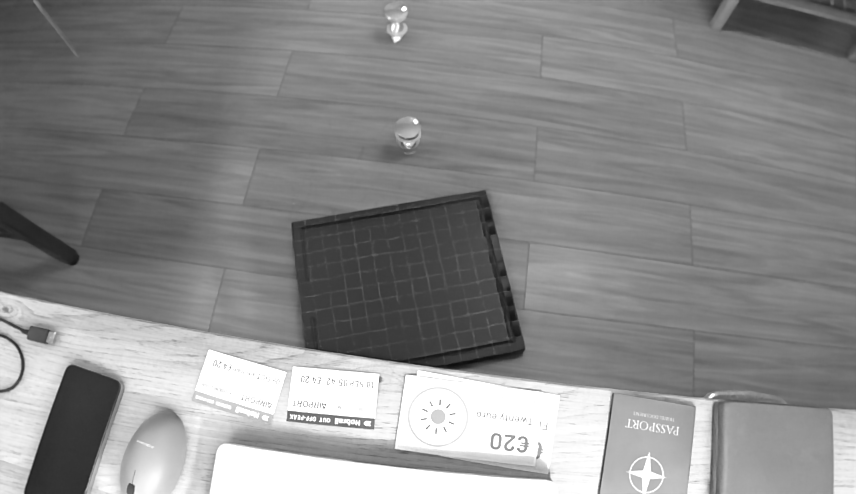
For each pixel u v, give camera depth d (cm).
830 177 146.0
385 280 128.6
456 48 158.2
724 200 142.1
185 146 145.2
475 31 160.8
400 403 50.8
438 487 46.2
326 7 163.8
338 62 155.8
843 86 159.1
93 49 158.5
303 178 142.0
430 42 158.9
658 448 49.0
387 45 158.2
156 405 50.0
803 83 158.5
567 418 50.5
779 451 46.8
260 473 46.2
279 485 45.9
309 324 124.6
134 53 157.5
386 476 46.4
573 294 132.0
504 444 49.4
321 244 131.5
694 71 157.9
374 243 131.8
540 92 153.0
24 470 47.1
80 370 50.1
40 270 131.7
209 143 145.6
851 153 149.5
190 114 149.1
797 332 129.1
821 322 130.1
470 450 49.2
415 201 135.9
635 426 49.8
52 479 46.2
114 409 49.1
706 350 127.4
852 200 143.5
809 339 128.5
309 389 50.9
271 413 50.1
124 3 165.7
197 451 48.7
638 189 142.6
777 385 124.3
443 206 135.5
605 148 146.9
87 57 157.3
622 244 136.9
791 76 159.3
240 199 139.6
